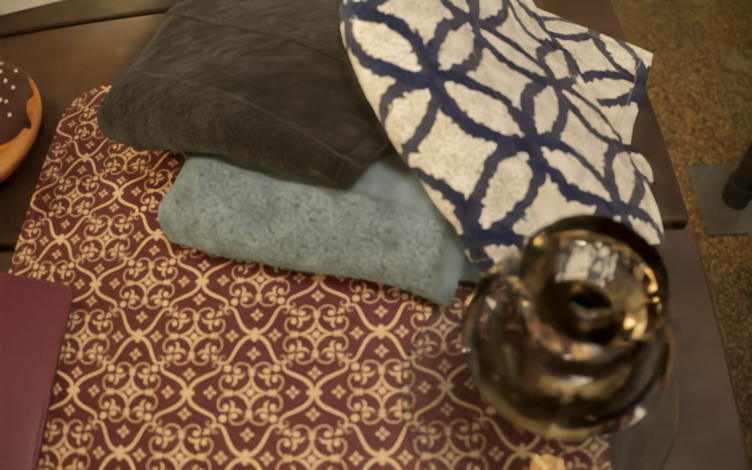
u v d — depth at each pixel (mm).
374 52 271
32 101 354
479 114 269
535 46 326
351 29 273
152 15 430
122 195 336
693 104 1373
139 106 303
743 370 1031
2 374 269
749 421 980
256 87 289
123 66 402
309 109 288
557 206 267
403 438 258
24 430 260
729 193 1190
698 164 1280
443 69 271
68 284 308
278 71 294
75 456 259
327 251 281
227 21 327
